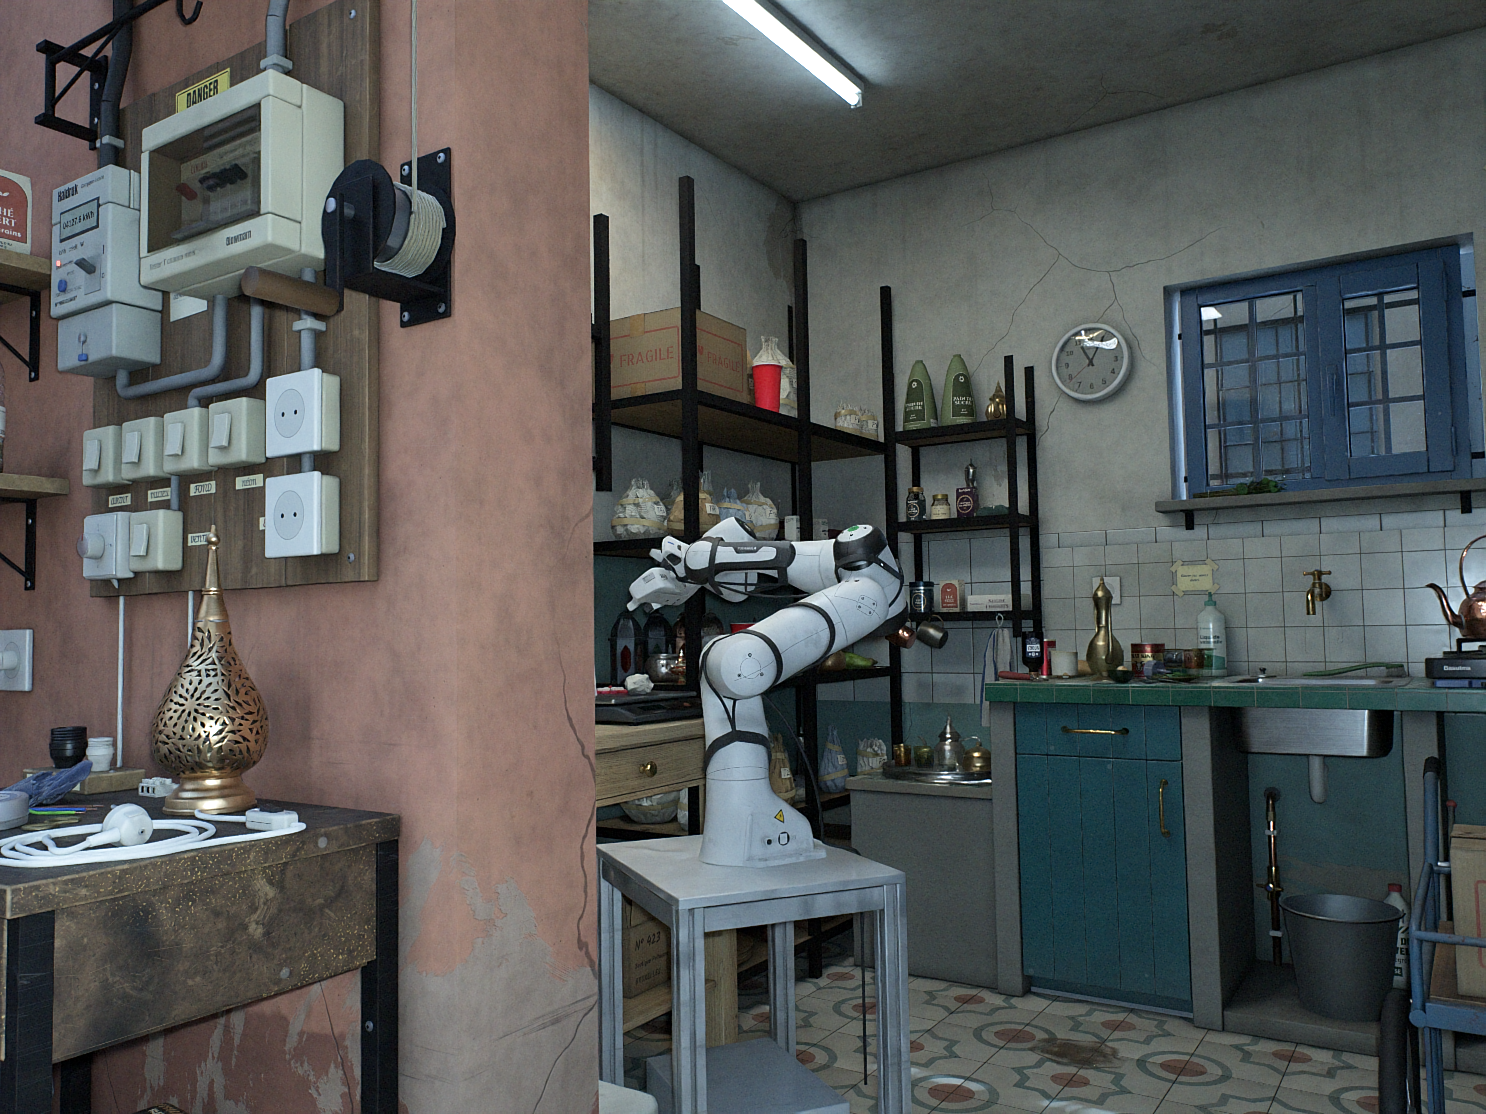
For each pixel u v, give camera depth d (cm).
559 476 120.9
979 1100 242.1
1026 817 309.3
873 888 179.4
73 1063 138.5
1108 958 295.7
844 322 405.6
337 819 108.0
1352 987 270.5
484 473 111.8
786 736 396.2
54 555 150.9
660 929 255.9
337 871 105.0
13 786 119.7
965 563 376.5
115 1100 137.3
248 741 121.1
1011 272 371.7
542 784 116.5
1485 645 270.8
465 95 112.1
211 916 94.5
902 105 341.2
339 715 116.8
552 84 123.0
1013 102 340.5
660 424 325.4
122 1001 88.1
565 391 122.4
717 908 169.0
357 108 116.5
